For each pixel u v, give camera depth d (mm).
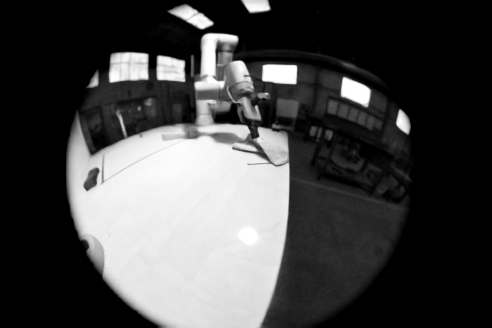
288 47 3665
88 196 108
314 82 4355
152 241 99
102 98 1040
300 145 3197
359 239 562
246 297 61
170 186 204
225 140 506
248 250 110
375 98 2483
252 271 87
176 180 224
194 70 6791
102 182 173
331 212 946
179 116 7257
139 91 2201
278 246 113
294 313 238
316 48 2925
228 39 386
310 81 4438
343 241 616
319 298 279
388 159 689
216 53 5381
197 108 856
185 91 4185
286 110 4413
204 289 65
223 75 643
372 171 1470
